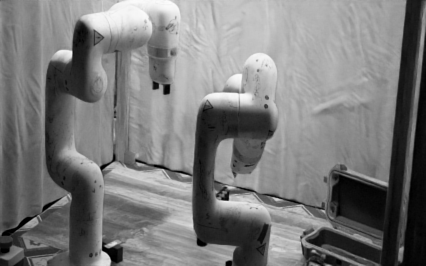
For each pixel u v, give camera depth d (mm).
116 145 3145
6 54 2543
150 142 3139
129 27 2255
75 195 2285
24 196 2722
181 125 3086
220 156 3047
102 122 3083
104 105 3076
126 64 3072
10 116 2593
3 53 2534
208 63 3002
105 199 2888
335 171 2668
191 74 3029
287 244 2705
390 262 1927
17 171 2655
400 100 1848
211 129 2069
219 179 3065
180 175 3090
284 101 2930
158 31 2340
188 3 2985
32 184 2734
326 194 2941
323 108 2869
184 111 3074
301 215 2882
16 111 2608
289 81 2900
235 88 2231
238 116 2069
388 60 2775
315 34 2832
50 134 2336
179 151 3108
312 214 2895
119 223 2751
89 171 2276
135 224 2752
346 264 2537
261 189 3002
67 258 2358
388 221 1911
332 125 2883
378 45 2765
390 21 2747
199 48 2997
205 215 2110
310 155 2916
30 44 2628
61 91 2297
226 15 2942
